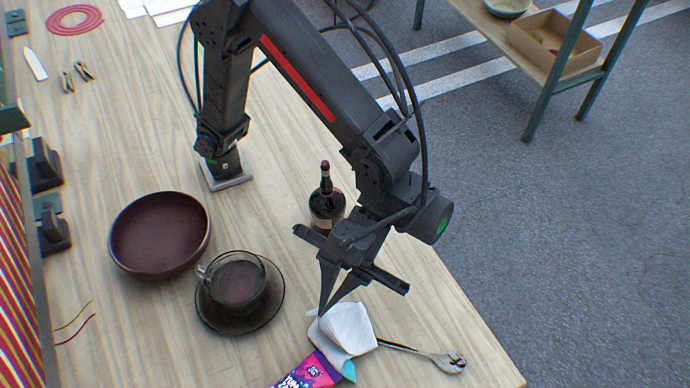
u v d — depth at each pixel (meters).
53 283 0.781
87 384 0.688
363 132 0.583
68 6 1.242
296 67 0.538
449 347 0.731
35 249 0.631
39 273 0.612
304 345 0.729
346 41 2.588
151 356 0.714
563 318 1.677
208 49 0.596
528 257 1.819
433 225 0.578
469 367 0.714
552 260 1.814
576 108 2.312
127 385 0.689
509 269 1.787
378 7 2.785
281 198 0.891
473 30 2.670
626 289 1.747
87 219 0.855
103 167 0.927
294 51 0.530
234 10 0.512
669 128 2.244
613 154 2.140
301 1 2.807
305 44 0.538
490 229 1.891
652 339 1.637
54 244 0.801
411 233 0.603
